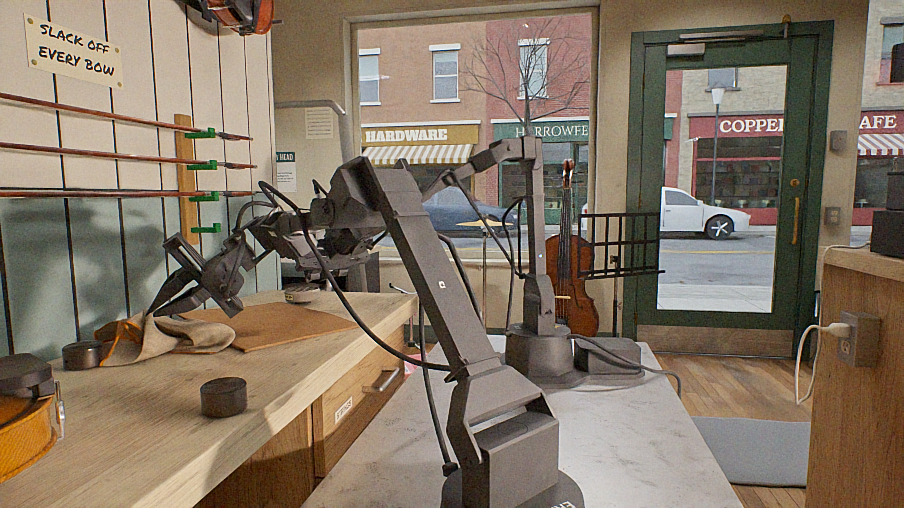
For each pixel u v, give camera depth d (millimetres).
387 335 985
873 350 1137
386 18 3733
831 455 1312
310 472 782
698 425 2427
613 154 3467
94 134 806
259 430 549
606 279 3568
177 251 766
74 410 556
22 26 694
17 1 687
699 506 566
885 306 1111
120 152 855
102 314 826
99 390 613
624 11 3356
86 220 796
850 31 3139
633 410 820
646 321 3551
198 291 786
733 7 3239
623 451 689
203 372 674
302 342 811
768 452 2177
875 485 1136
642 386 923
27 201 704
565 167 3355
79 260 785
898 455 1063
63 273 758
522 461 431
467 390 435
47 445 376
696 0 3272
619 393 891
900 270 1043
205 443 479
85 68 786
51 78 735
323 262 668
